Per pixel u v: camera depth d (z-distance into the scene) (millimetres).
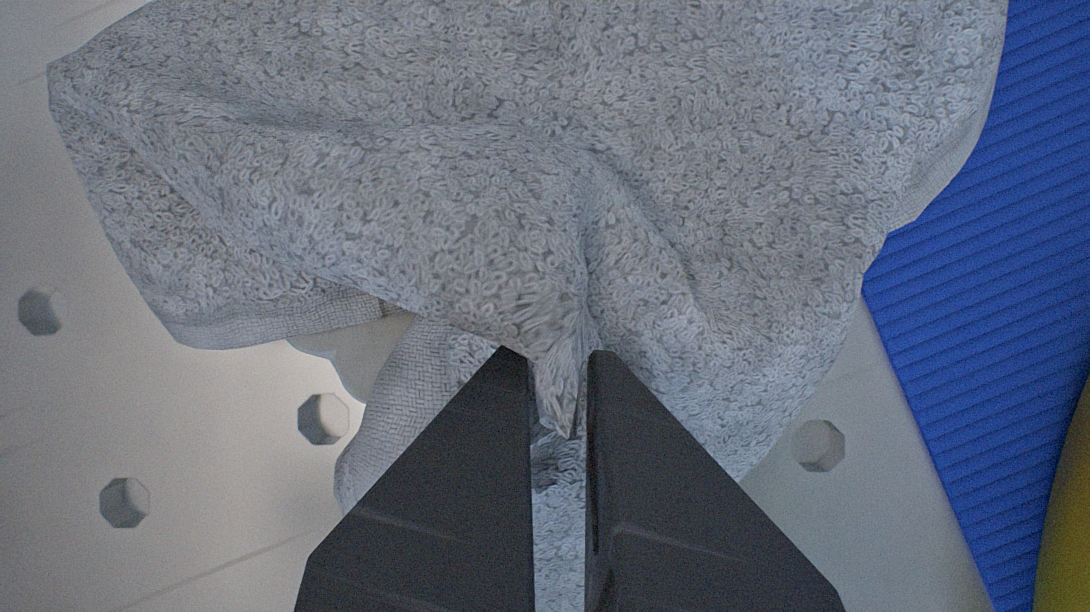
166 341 216
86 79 158
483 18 175
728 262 169
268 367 215
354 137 142
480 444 124
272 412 215
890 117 166
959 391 206
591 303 159
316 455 215
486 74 177
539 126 178
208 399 216
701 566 108
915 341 206
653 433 131
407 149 139
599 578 120
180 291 184
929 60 175
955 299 206
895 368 207
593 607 123
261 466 216
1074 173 204
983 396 206
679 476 123
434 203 134
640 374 164
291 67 174
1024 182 205
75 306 217
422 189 135
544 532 157
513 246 132
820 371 171
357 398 190
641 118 177
